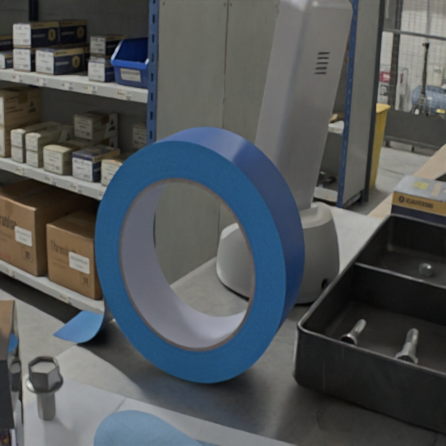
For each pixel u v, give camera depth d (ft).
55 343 7.208
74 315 7.854
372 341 1.225
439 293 1.280
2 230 8.007
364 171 12.417
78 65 7.211
